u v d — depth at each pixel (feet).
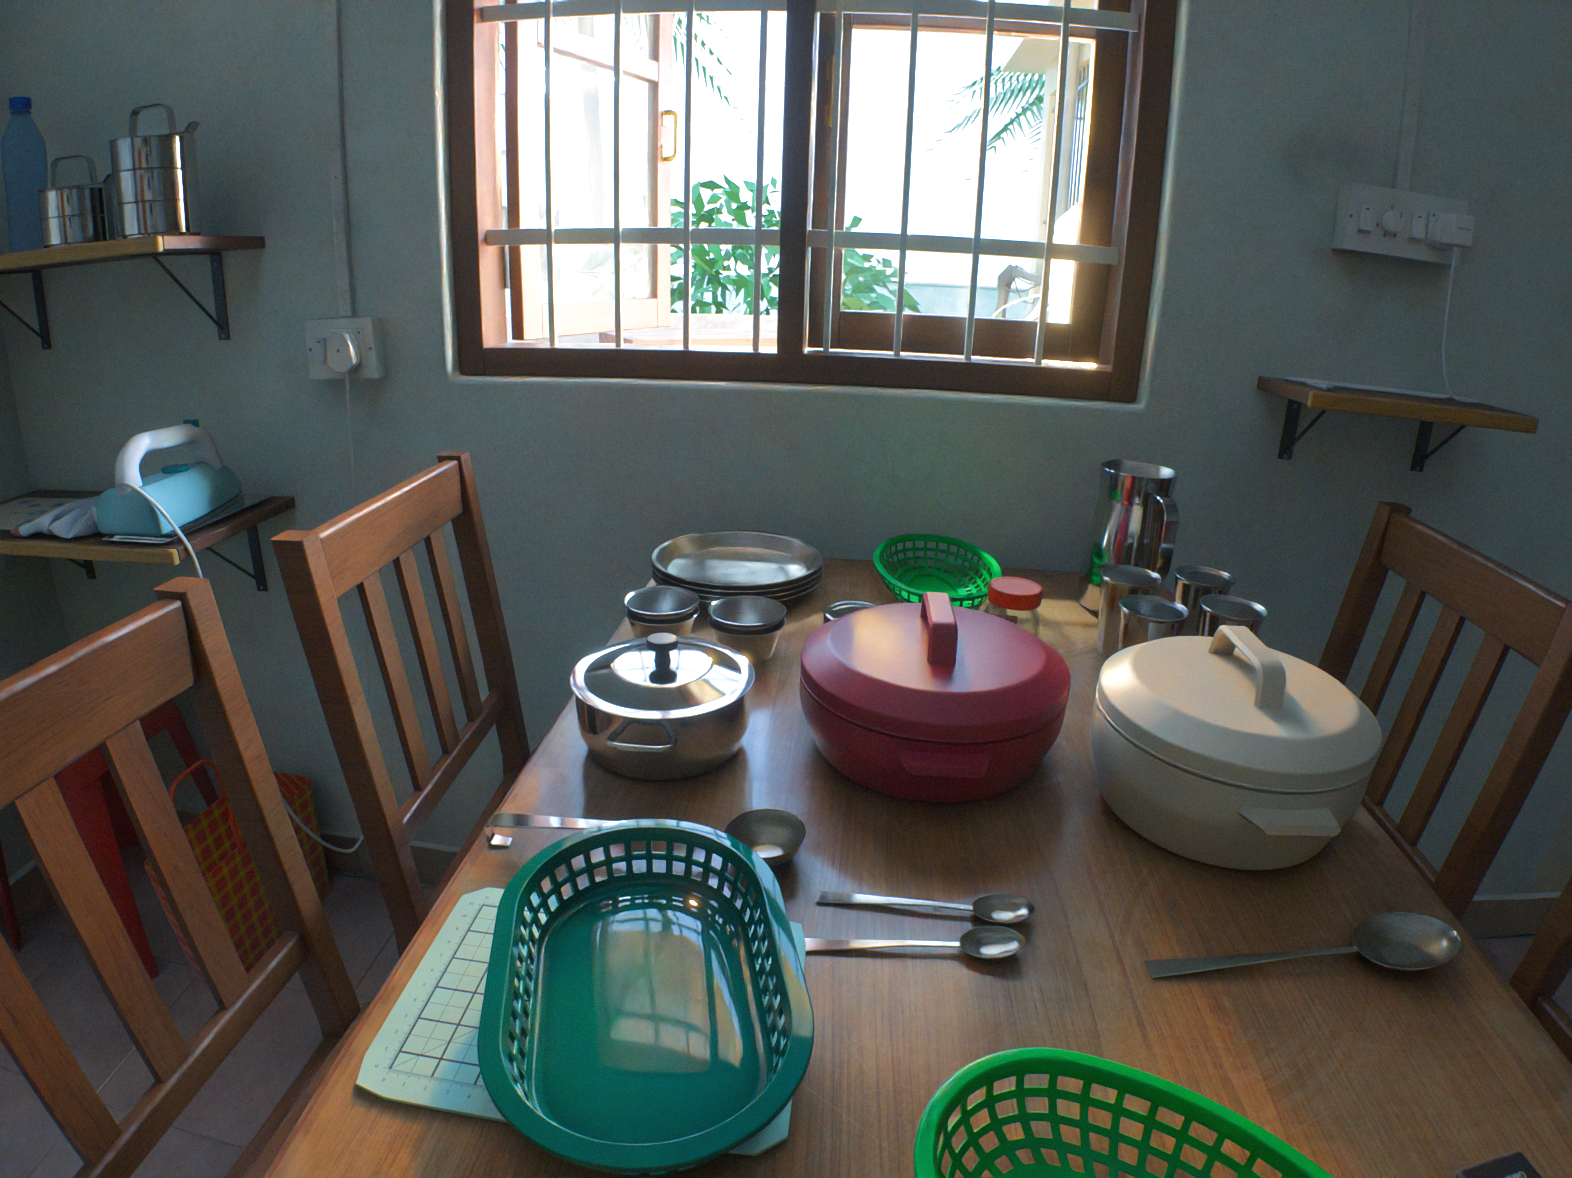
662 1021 1.496
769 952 1.589
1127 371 3.987
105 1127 1.627
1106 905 1.883
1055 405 3.982
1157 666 2.213
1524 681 4.253
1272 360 3.809
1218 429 3.946
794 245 3.914
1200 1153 1.270
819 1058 1.480
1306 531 4.080
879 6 3.590
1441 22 3.182
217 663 2.136
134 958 1.802
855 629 2.518
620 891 1.853
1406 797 4.565
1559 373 3.668
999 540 4.229
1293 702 2.014
